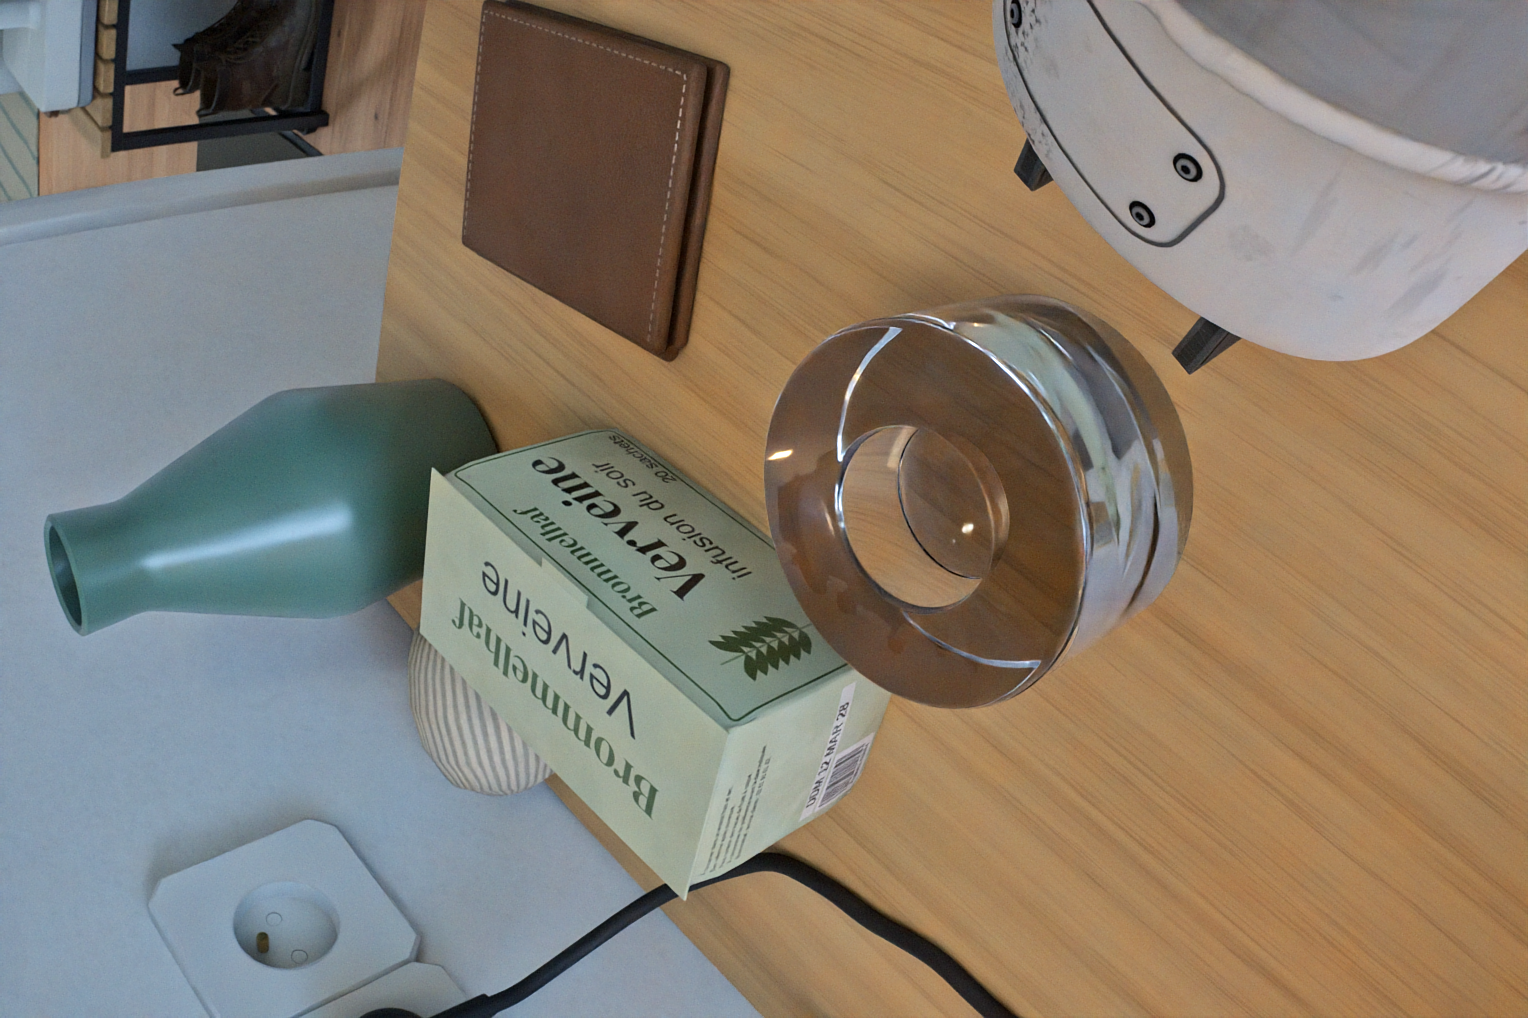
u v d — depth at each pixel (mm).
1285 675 277
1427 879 262
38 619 520
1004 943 362
